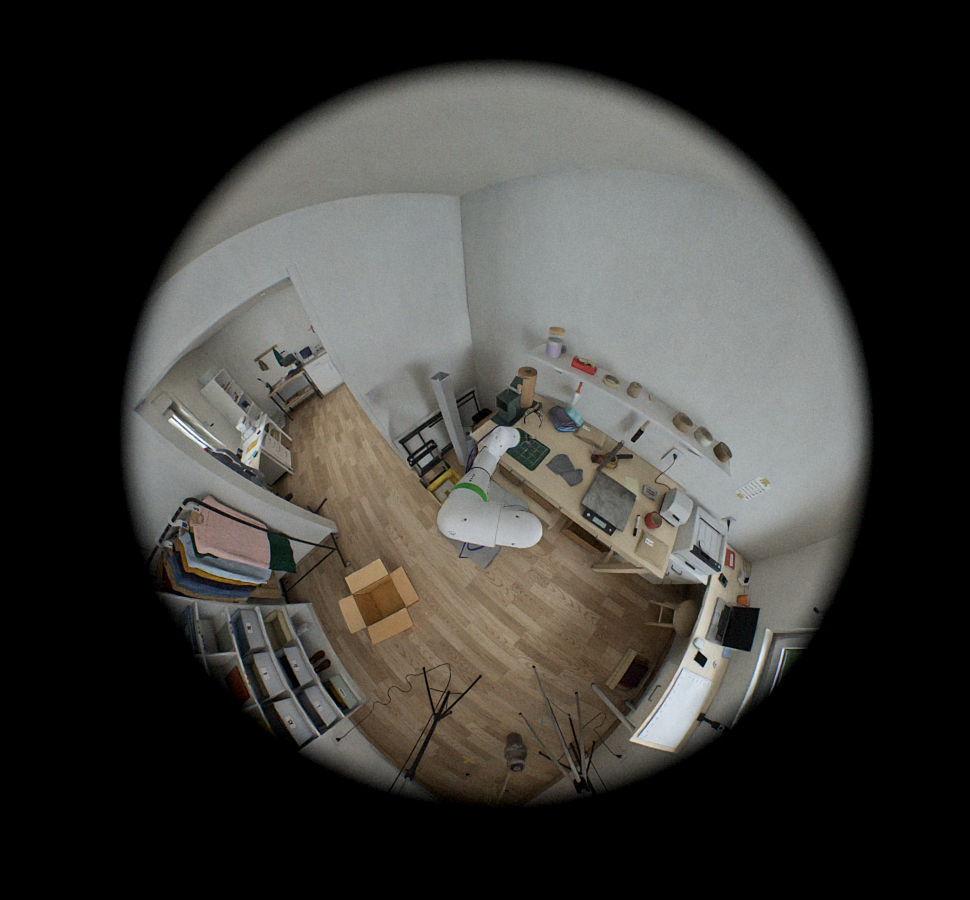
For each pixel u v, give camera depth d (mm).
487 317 1387
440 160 285
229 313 276
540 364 1344
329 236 445
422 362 1454
